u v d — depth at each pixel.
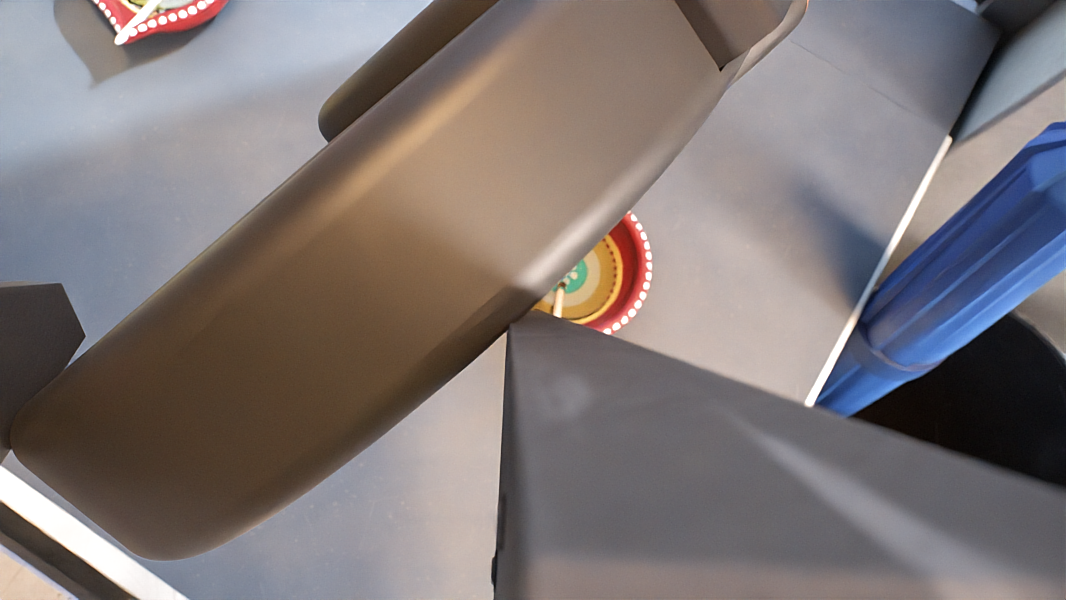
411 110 0.081
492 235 0.085
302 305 0.082
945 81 0.425
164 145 0.383
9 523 0.373
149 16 0.388
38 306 0.103
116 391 0.083
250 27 0.403
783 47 0.423
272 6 0.407
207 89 0.393
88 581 0.366
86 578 0.368
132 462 0.088
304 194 0.080
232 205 0.378
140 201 0.375
